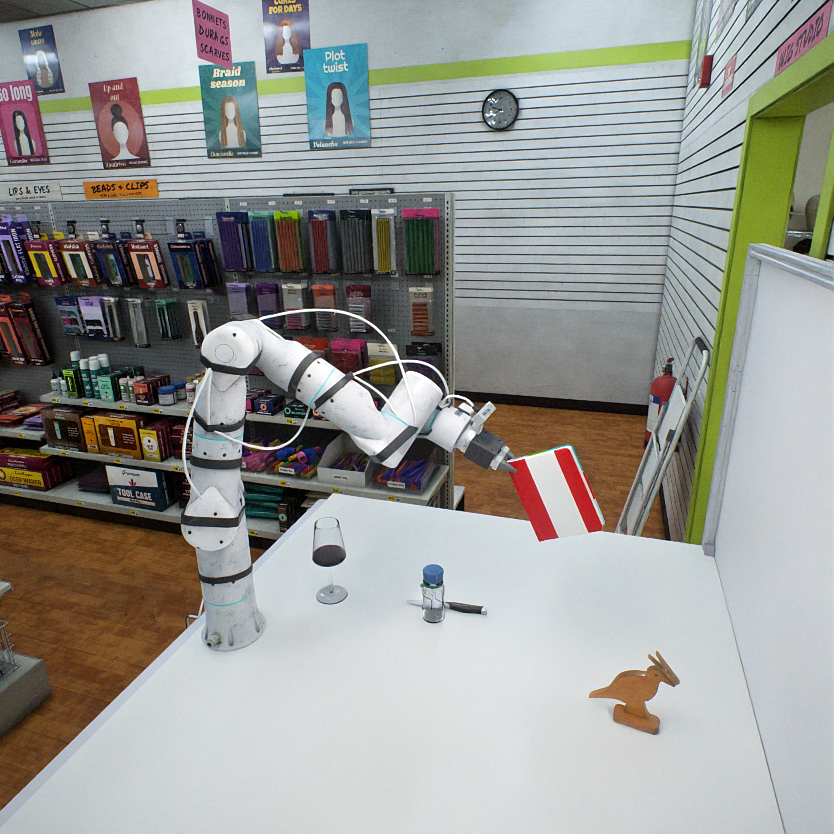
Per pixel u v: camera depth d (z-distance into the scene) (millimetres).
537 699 1299
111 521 3636
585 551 1847
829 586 924
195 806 1081
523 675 1366
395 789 1105
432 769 1143
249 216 2983
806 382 1116
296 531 1993
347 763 1158
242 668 1403
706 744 1184
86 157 6239
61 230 3552
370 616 1573
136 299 3359
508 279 5277
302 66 5256
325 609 1603
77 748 1206
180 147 5868
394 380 3001
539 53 4661
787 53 1646
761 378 1444
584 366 5307
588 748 1180
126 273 3236
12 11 5729
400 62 4997
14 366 4029
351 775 1134
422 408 1326
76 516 3720
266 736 1221
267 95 5436
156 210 3307
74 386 3475
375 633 1510
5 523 3653
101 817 1064
